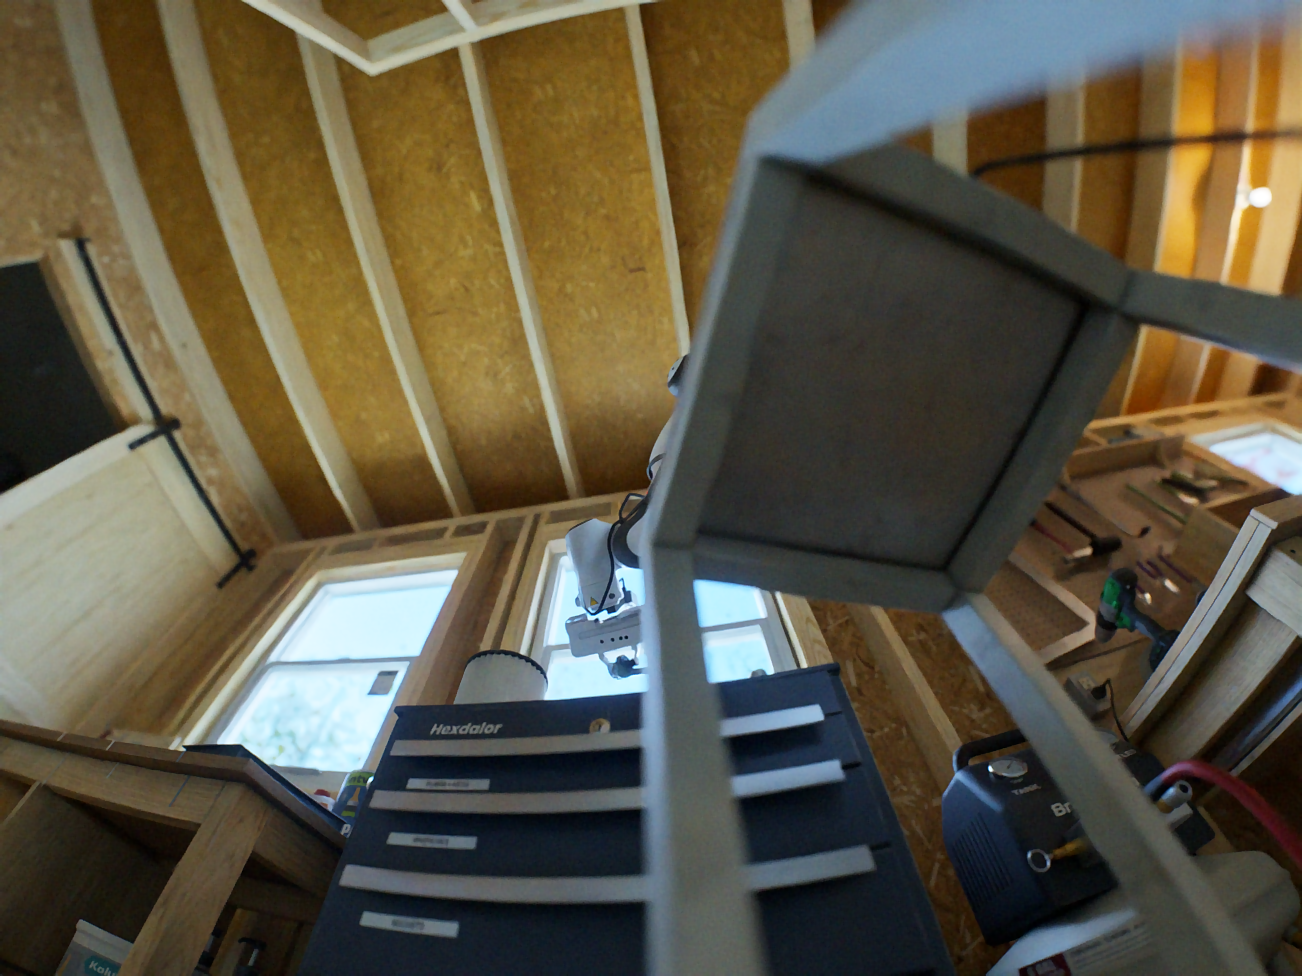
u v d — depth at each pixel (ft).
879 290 1.080
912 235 1.006
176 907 1.032
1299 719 1.206
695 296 6.178
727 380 1.085
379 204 5.440
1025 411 1.236
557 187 5.446
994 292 1.065
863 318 1.118
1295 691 1.225
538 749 1.704
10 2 2.436
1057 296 1.056
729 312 1.005
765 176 0.858
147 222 5.086
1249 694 1.387
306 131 4.865
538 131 5.084
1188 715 1.728
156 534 5.176
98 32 3.658
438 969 1.099
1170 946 0.510
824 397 1.229
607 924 1.196
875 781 1.494
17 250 3.346
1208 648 1.598
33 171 3.369
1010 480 1.305
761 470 1.343
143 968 0.839
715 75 4.746
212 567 6.045
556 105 4.928
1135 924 0.844
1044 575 3.707
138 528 4.909
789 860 1.199
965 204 0.861
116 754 1.533
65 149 3.725
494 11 3.762
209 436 6.411
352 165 4.946
